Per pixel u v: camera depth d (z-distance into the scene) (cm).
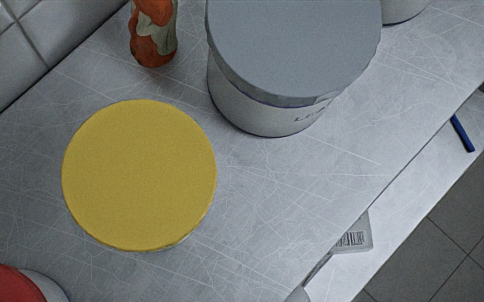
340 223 45.2
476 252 190.8
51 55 45.2
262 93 34.5
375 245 95.7
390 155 46.7
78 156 34.6
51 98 45.4
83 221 33.9
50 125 44.9
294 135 46.4
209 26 34.8
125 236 33.9
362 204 45.7
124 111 35.4
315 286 93.6
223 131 46.0
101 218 34.0
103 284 42.9
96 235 33.8
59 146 44.7
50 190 44.0
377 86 47.7
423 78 48.2
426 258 189.1
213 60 38.7
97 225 33.9
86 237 43.5
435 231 191.1
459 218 192.6
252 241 44.4
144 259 43.5
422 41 48.9
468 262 190.0
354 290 93.9
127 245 33.9
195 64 46.9
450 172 99.2
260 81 34.4
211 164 35.2
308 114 40.2
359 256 95.1
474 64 48.8
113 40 46.7
